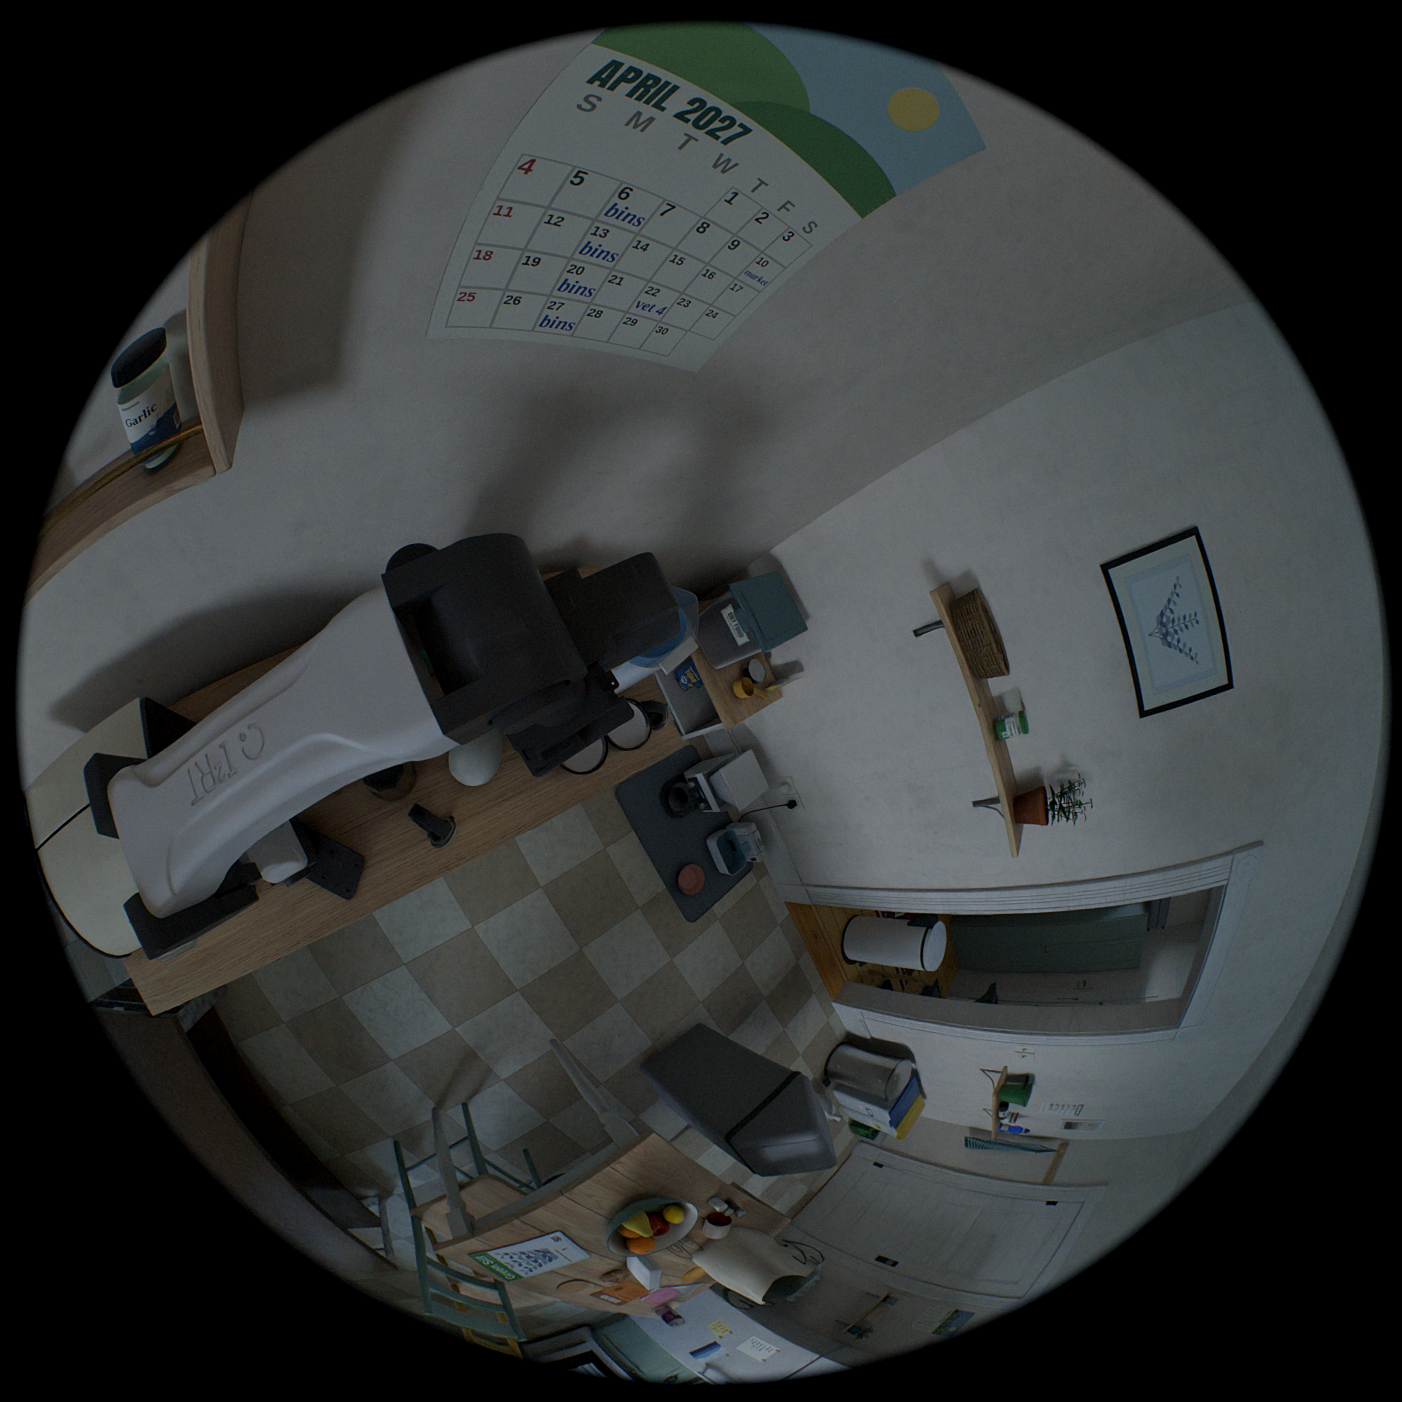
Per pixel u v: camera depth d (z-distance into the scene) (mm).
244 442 132
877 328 352
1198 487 352
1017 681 908
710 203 144
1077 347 374
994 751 863
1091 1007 926
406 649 116
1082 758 811
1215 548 370
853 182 120
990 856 1103
